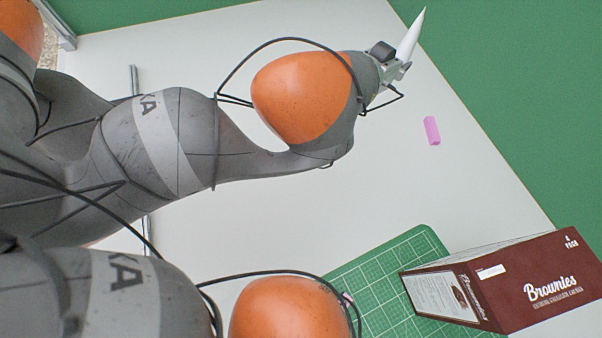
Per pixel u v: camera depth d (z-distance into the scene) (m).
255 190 0.726
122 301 0.128
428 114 0.839
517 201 0.716
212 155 0.285
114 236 0.670
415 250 0.657
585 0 0.509
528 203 0.714
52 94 0.561
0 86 0.326
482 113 0.801
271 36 0.990
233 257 0.650
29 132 0.368
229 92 0.874
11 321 0.097
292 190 0.726
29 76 0.419
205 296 0.196
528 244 0.388
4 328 0.094
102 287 0.127
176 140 0.267
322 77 0.299
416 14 0.948
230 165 0.305
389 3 1.076
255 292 0.239
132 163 0.262
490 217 0.697
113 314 0.121
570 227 0.399
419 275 0.527
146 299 0.137
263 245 0.663
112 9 0.945
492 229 0.683
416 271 0.535
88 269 0.131
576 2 0.522
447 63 0.876
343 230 0.680
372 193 0.724
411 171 0.753
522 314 0.349
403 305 0.605
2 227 0.243
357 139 0.798
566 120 0.595
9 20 0.406
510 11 0.644
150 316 0.132
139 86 0.883
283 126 0.322
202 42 0.974
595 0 0.495
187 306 0.151
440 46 0.884
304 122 0.309
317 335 0.213
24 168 0.261
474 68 0.784
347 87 0.323
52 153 0.653
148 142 0.261
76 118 0.604
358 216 0.696
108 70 0.913
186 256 0.650
